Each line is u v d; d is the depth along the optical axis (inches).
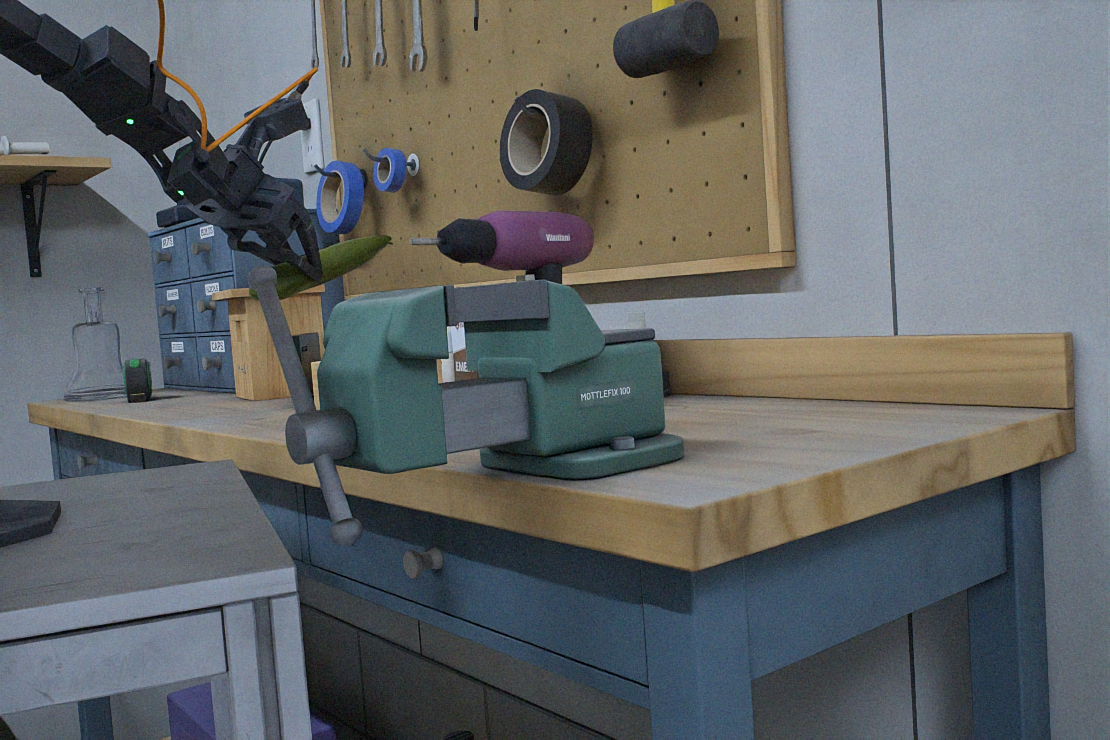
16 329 84.17
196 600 21.39
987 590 32.82
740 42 40.09
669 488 23.81
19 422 84.36
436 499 29.53
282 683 22.08
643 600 24.46
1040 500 32.85
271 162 77.13
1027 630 32.40
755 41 39.52
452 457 31.12
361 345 23.69
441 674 64.32
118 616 20.86
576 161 46.03
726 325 43.34
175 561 23.15
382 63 58.05
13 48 31.45
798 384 39.80
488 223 37.97
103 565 23.27
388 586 34.65
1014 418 30.81
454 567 31.21
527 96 47.02
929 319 35.95
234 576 21.65
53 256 85.85
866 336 37.53
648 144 44.57
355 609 73.41
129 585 21.29
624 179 45.96
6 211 83.65
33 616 20.30
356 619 73.44
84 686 20.75
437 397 23.91
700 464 26.74
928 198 35.53
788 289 40.61
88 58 32.48
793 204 40.02
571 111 45.82
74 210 86.83
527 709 57.27
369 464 23.35
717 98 41.28
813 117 38.91
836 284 38.83
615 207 46.61
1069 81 31.48
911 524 28.93
